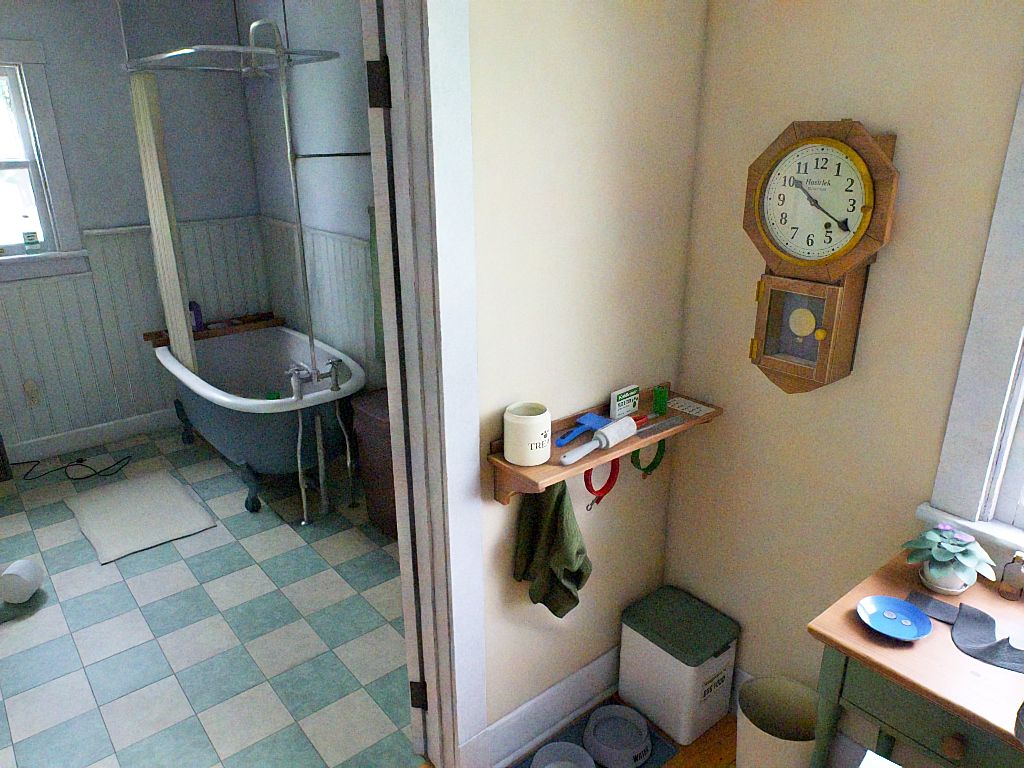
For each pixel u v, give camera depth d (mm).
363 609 2728
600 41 1612
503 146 1520
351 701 2295
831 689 1431
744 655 2186
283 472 3340
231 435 3332
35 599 2800
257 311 4530
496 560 1846
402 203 1516
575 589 1870
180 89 3942
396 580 2899
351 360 3641
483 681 1912
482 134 1479
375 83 1464
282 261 4260
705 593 2252
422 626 1923
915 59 1471
